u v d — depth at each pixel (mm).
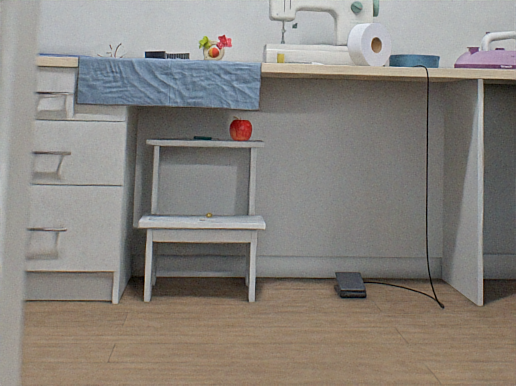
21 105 900
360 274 3138
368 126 3435
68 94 2849
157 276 3313
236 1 3463
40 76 2883
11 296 886
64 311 2722
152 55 3052
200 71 2917
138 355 2265
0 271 834
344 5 3202
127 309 2769
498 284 3325
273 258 3358
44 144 2861
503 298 3075
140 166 3337
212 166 3362
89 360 2210
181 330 2528
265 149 3388
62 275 2857
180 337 2451
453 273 3252
